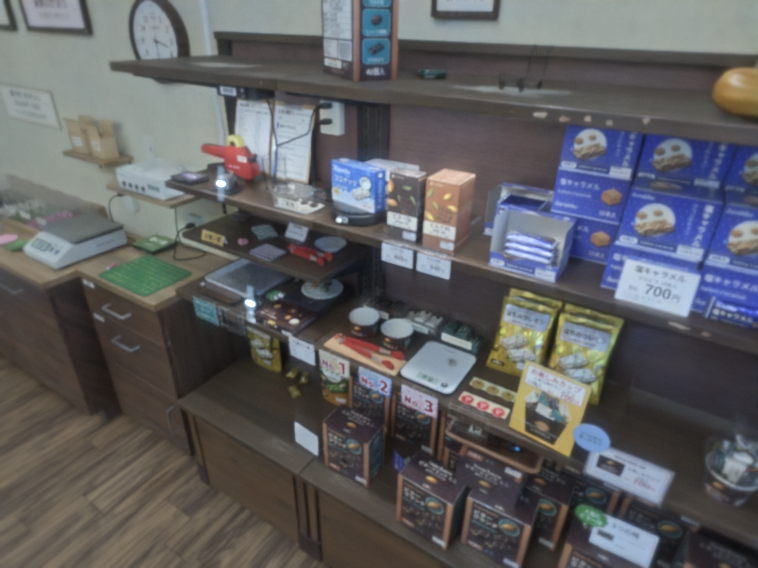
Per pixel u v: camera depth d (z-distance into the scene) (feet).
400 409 5.287
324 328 4.859
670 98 2.769
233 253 4.997
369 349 4.532
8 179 9.190
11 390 8.313
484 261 3.457
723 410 3.828
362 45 3.143
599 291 3.102
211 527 6.159
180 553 5.856
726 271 2.739
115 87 6.509
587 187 3.303
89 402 7.346
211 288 5.486
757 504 3.163
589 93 2.900
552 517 4.226
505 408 3.899
